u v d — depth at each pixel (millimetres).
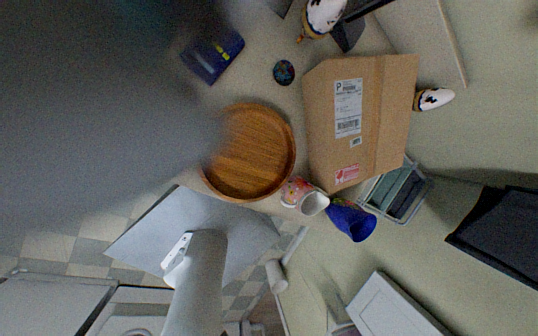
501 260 427
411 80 288
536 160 430
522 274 398
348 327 841
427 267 758
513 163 488
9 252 899
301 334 1175
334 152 280
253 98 279
